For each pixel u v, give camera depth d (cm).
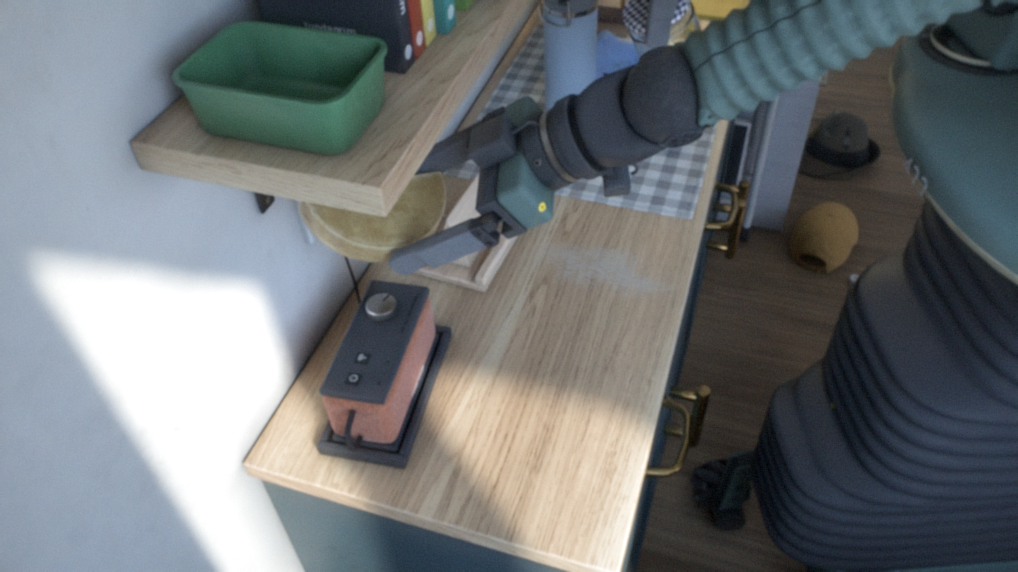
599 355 97.3
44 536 62.8
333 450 87.4
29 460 59.9
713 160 123.9
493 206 64.5
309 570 106.6
